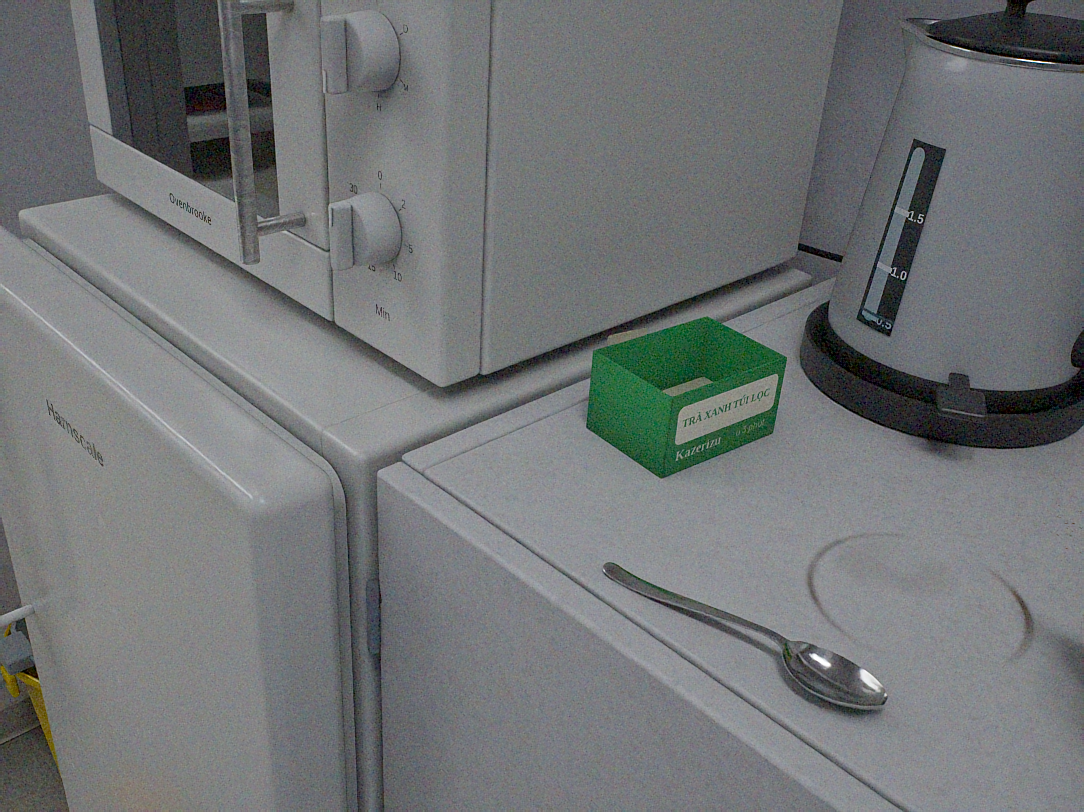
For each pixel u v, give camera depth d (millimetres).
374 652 627
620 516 543
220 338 690
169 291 748
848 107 867
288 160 663
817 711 433
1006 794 401
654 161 668
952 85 577
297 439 619
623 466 585
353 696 677
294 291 708
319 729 643
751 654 460
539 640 505
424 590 571
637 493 562
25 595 981
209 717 695
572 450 596
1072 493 588
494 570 515
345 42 543
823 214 914
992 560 529
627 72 619
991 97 564
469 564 530
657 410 563
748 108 715
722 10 656
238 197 633
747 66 696
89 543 776
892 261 621
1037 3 740
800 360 712
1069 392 644
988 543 542
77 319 711
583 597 489
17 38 1137
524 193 599
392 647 619
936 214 596
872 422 644
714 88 681
